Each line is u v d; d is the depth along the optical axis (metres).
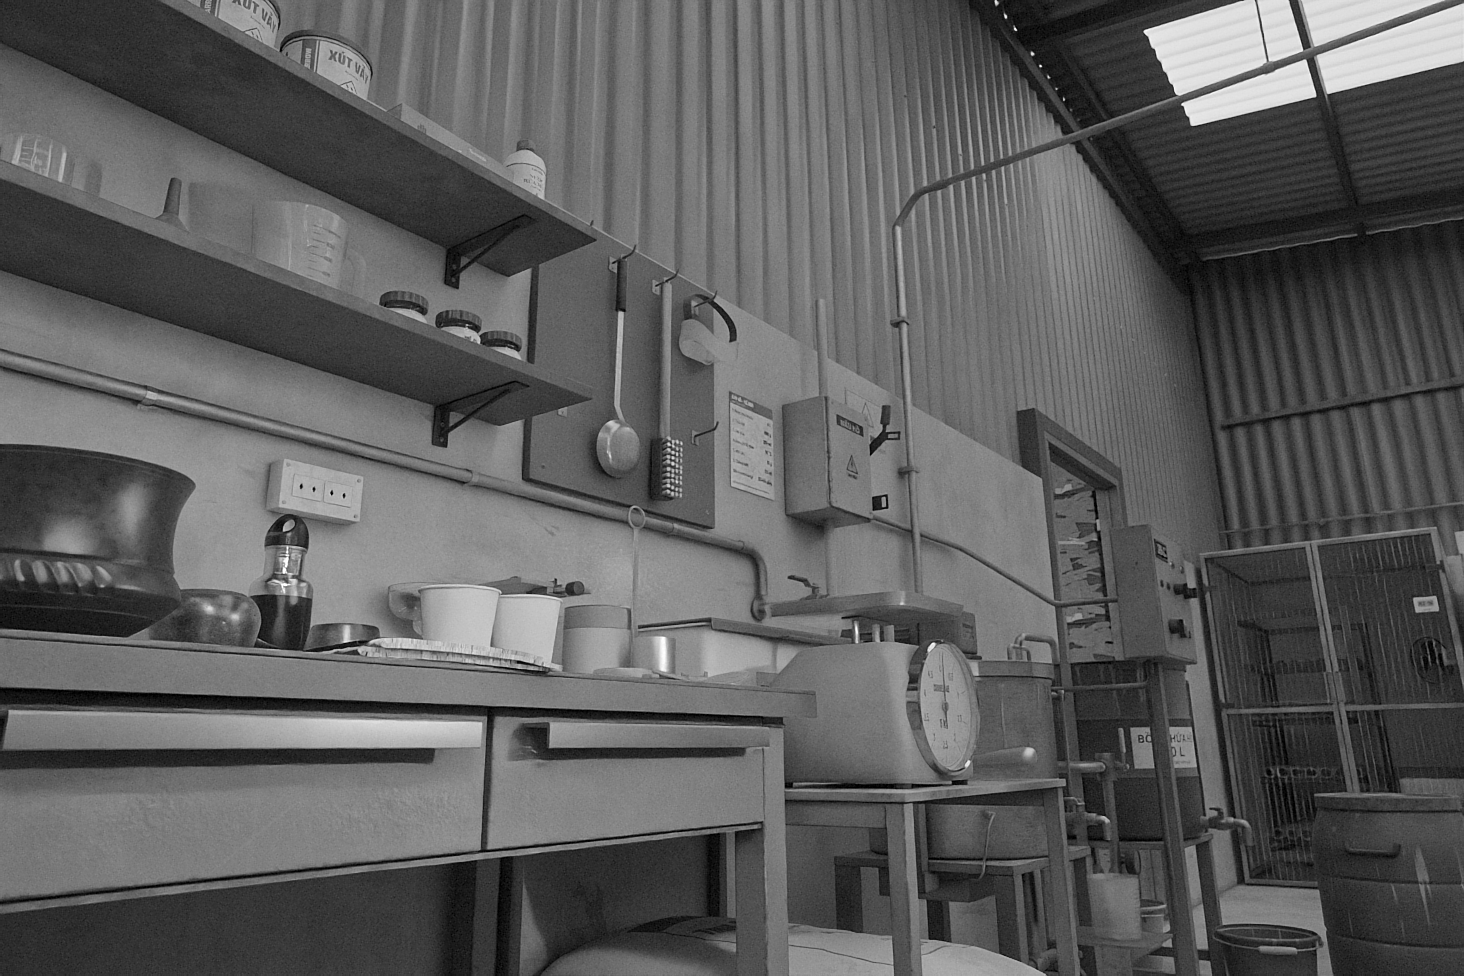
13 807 0.589
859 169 3.254
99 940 1.108
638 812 1.008
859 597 1.352
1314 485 6.779
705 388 2.188
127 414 1.228
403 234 1.620
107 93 1.276
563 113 2.111
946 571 3.074
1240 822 2.796
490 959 1.435
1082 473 4.532
